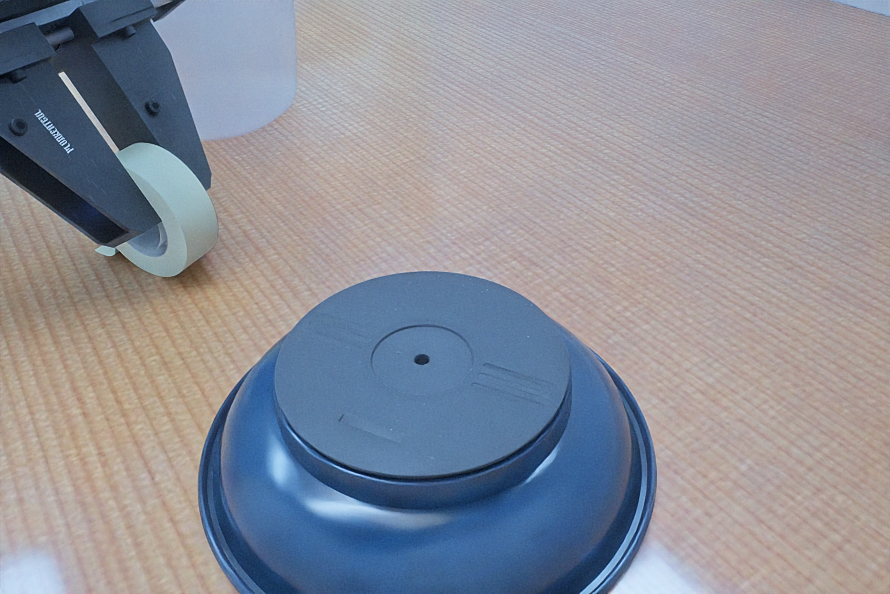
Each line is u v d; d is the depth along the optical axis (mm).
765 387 270
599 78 488
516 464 202
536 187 383
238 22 383
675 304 307
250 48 395
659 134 424
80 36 299
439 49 536
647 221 356
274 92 423
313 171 403
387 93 479
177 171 306
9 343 300
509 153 412
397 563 194
